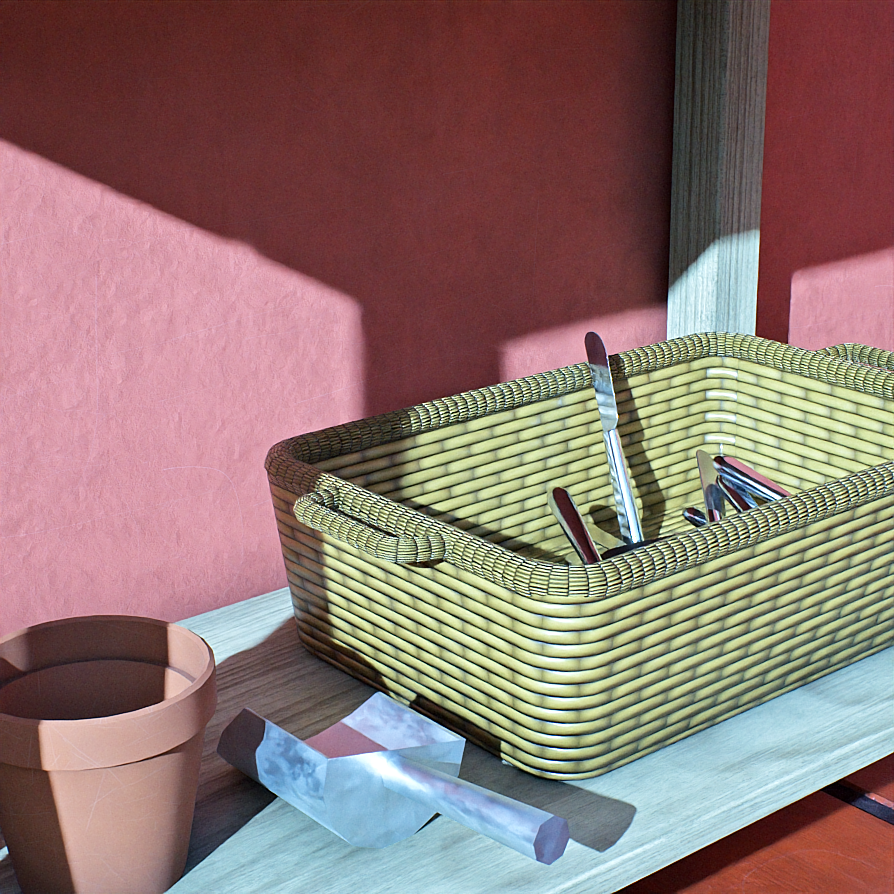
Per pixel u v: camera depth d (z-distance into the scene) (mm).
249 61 1138
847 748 1026
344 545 1065
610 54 1333
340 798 901
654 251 1412
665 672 995
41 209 1072
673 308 1414
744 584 1015
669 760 1012
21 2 1034
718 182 1353
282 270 1193
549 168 1321
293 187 1182
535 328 1351
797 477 1320
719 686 1033
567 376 1265
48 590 1138
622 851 924
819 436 1301
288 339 1209
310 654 1143
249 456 1212
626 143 1365
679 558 965
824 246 1543
